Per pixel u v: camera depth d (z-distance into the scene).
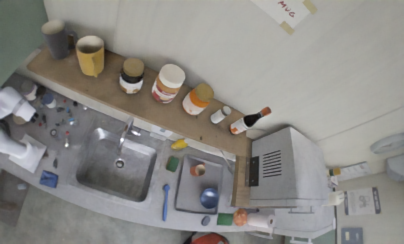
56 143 0.664
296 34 0.303
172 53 0.440
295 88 0.461
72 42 0.381
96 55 0.328
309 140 0.686
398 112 0.369
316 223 0.716
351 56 0.288
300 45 0.325
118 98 0.404
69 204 1.110
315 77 0.397
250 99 0.564
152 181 0.881
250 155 0.790
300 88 0.455
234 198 0.650
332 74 0.364
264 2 0.259
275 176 0.583
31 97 0.619
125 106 0.406
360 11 0.187
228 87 0.531
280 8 0.260
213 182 1.081
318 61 0.346
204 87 0.443
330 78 0.379
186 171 1.018
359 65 0.298
